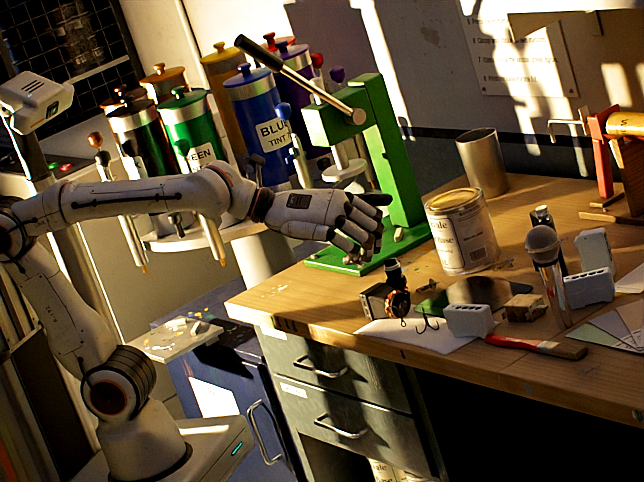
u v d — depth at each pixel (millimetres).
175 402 4010
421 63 3460
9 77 4369
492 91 3290
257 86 3286
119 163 3853
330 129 3018
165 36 4392
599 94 3030
